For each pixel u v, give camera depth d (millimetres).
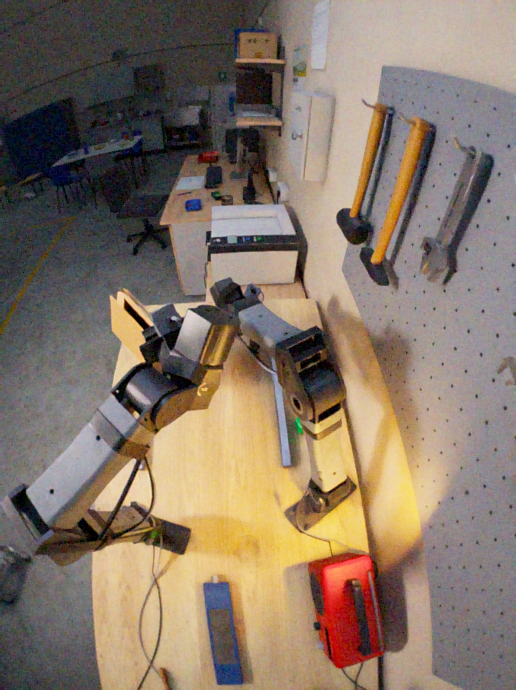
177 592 497
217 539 590
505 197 208
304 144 773
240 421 789
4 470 1390
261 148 2333
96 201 3775
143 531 429
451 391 347
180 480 682
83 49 3199
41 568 1040
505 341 243
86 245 2967
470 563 233
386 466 567
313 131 736
